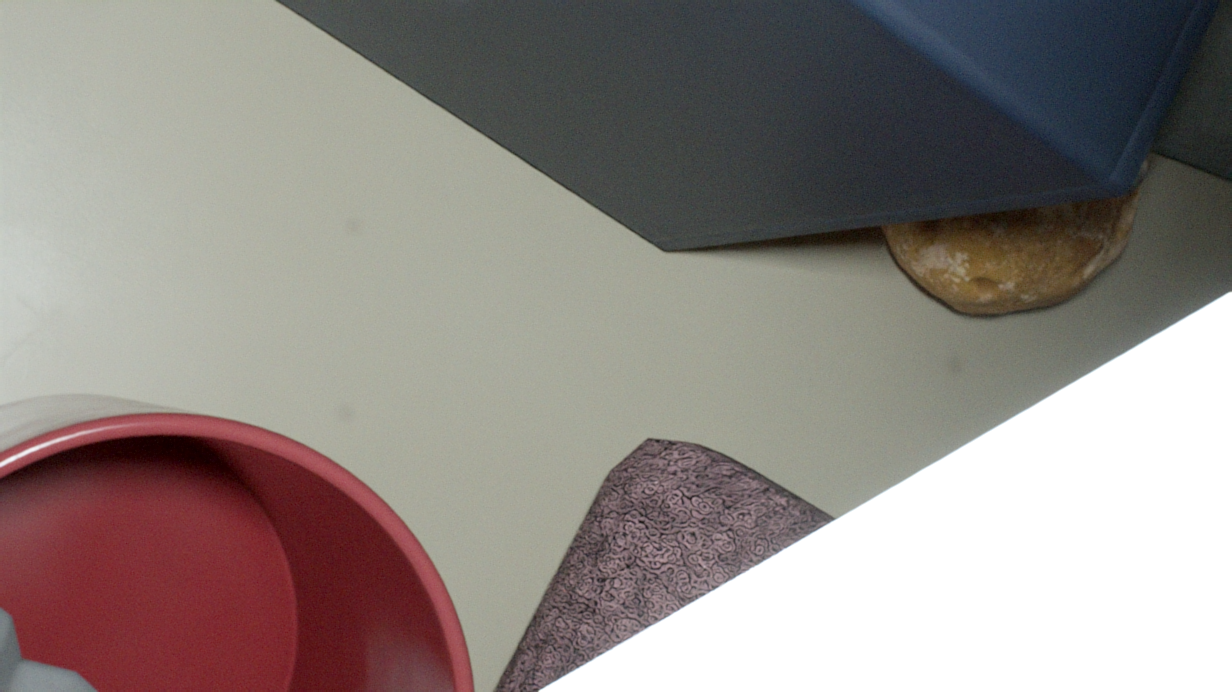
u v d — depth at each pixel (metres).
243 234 0.331
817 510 0.340
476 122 0.337
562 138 0.320
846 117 0.248
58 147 0.320
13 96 0.317
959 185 0.250
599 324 0.356
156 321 0.326
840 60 0.231
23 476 0.314
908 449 0.380
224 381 0.330
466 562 0.346
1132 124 0.227
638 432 0.359
